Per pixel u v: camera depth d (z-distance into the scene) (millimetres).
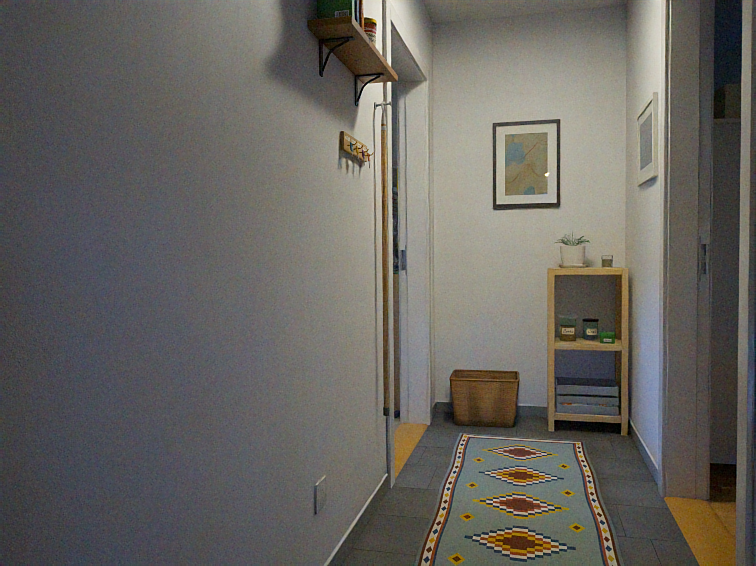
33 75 798
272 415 1529
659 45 2721
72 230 866
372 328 2479
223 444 1287
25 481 786
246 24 1391
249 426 1405
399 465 2994
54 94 833
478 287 3957
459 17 3853
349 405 2169
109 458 941
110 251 944
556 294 3845
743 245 1572
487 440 3391
